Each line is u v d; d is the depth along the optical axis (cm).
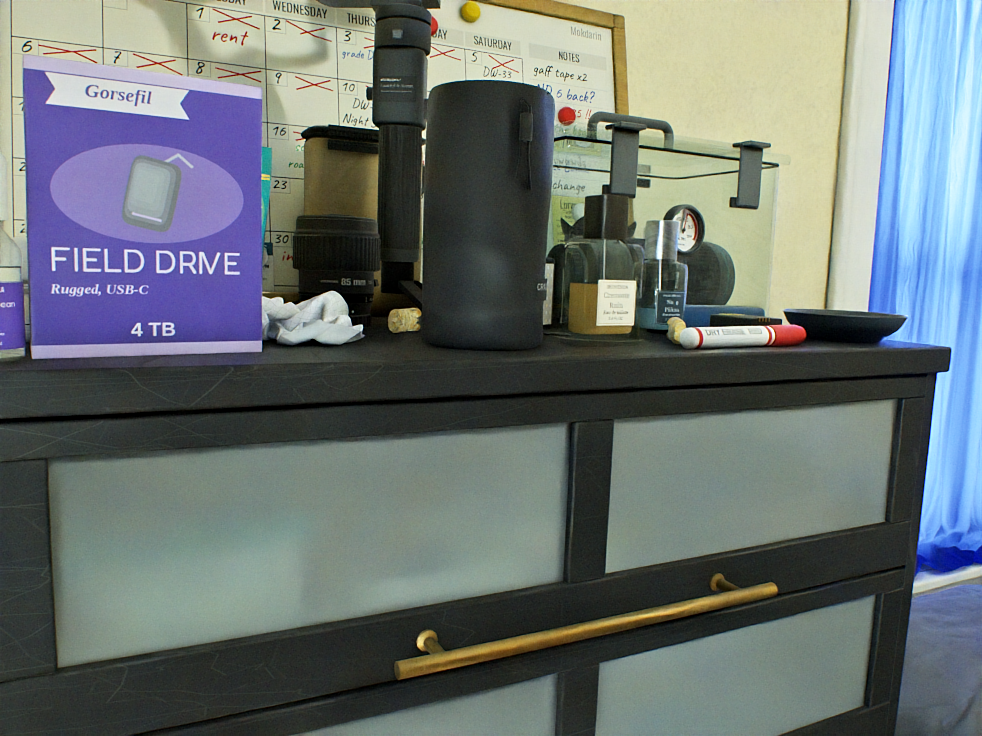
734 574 63.6
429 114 55.6
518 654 55.4
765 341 64.4
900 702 108.8
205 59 83.5
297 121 87.8
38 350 42.5
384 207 75.7
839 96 131.2
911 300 147.9
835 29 128.8
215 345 47.5
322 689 48.5
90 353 43.9
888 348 68.0
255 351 48.9
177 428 42.6
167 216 45.1
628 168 76.3
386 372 47.0
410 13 72.5
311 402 45.2
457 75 97.0
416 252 77.1
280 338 53.0
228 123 46.3
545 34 103.1
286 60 87.4
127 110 43.3
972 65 145.1
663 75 114.3
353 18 91.1
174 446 42.6
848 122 130.3
